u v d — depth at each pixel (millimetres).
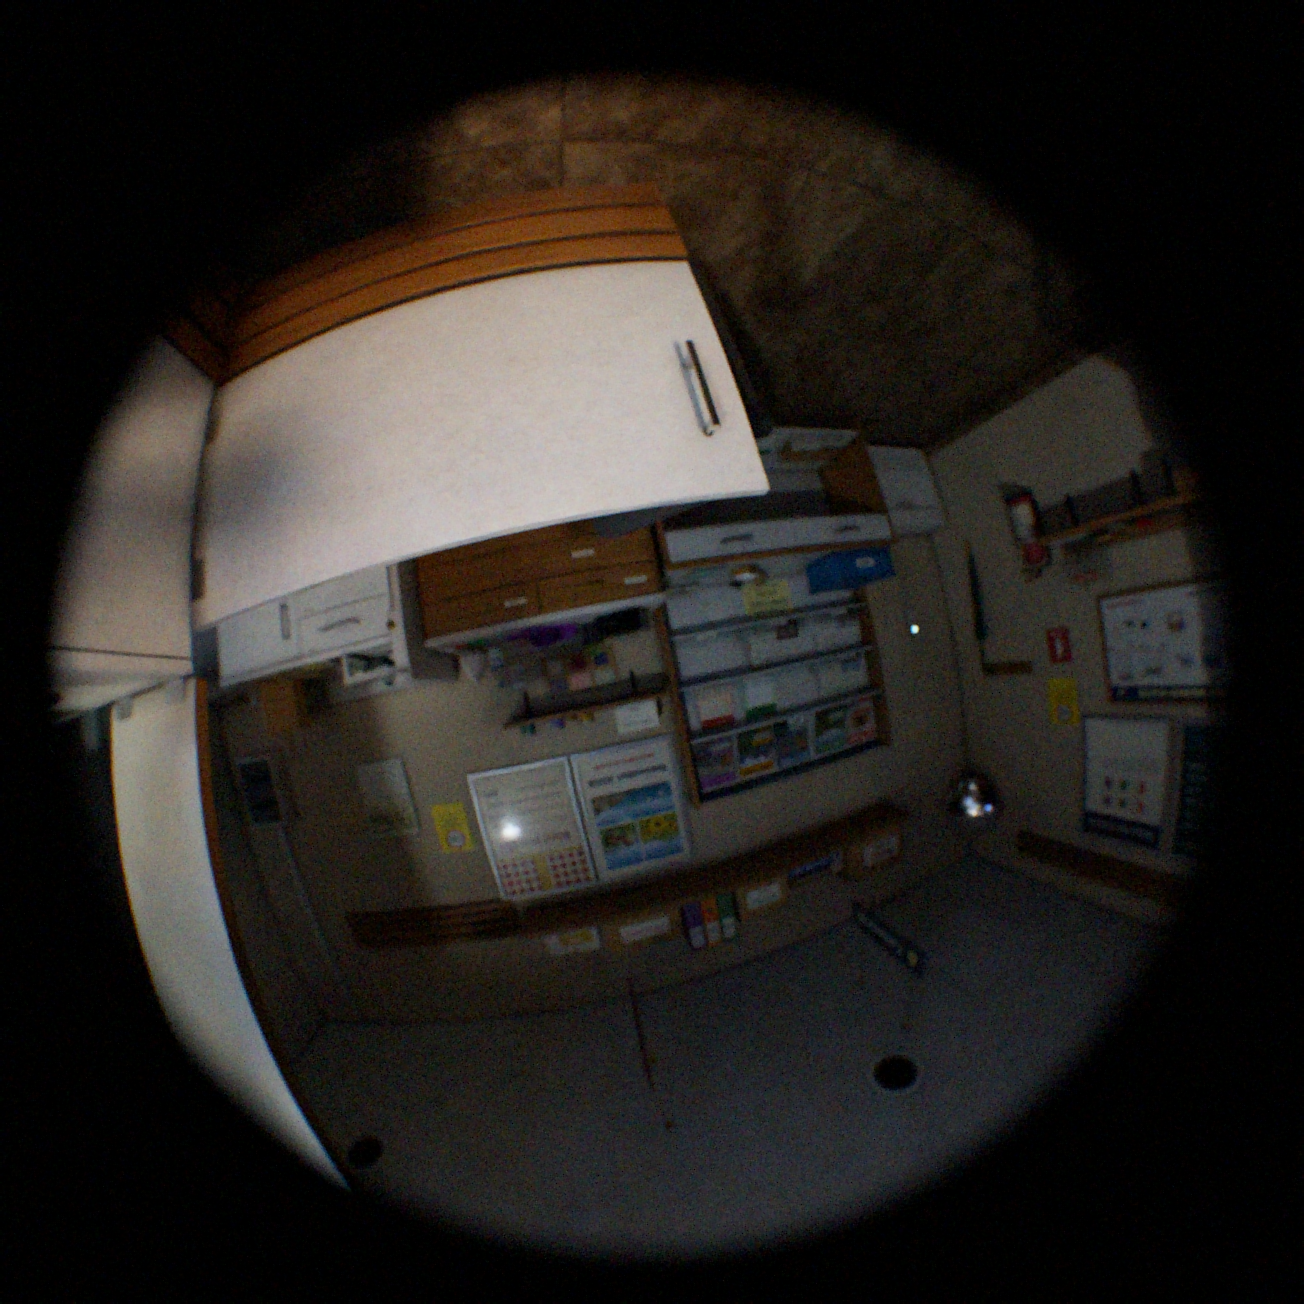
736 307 1079
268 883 1742
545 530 1573
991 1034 1029
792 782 2237
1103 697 1383
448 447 495
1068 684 1601
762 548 1744
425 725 1958
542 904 2007
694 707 2144
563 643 2062
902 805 2356
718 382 535
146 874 347
